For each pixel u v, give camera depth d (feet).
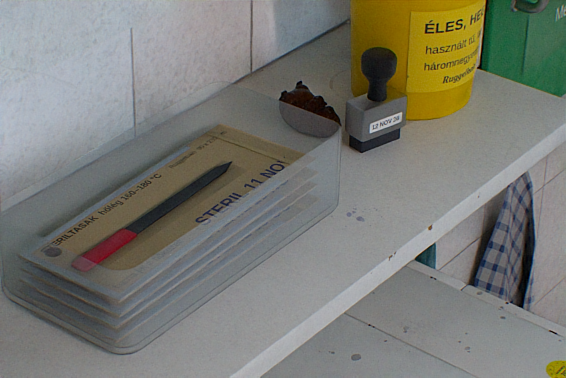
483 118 4.221
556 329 4.599
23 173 3.787
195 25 4.138
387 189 3.894
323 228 3.735
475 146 4.088
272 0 4.386
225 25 4.247
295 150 3.807
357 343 4.528
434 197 3.865
